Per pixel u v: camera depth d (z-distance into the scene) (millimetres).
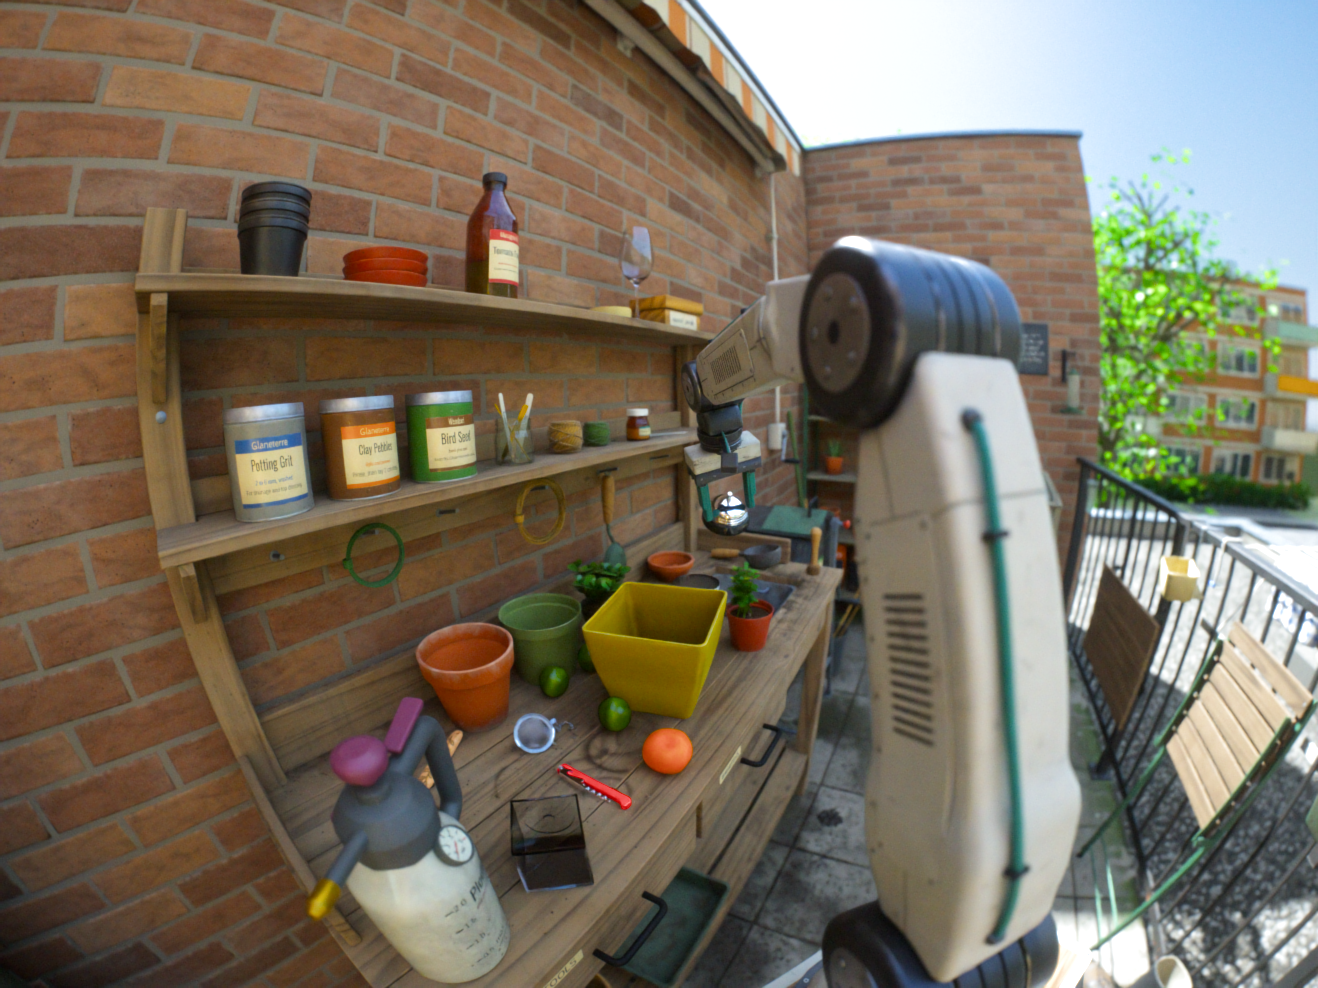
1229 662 578
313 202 499
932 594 198
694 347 1366
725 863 940
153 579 353
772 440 2153
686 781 547
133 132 248
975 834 148
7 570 177
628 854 425
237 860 362
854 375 237
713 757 593
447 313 628
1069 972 194
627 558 1199
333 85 469
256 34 335
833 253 246
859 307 226
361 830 223
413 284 526
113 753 256
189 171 333
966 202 2187
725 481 1789
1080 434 2067
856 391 238
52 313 220
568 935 313
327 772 476
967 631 177
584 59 924
